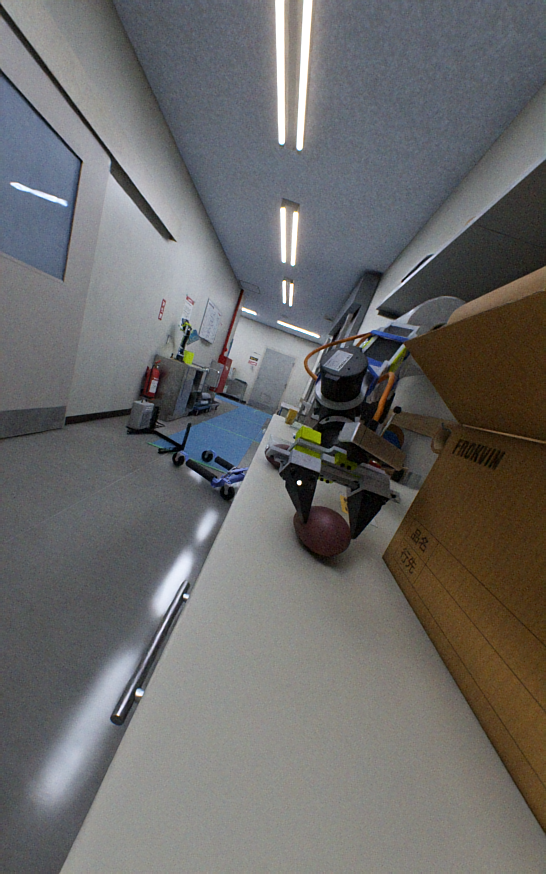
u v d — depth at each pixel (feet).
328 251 10.735
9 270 4.884
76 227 5.799
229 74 5.601
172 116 7.140
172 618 0.986
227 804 0.393
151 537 4.668
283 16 4.350
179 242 10.060
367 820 0.428
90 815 0.346
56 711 2.274
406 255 8.281
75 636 2.846
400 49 4.302
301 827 0.397
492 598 0.726
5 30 3.768
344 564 1.115
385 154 6.057
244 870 0.346
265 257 13.289
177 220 8.952
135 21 5.276
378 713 0.592
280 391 30.261
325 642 0.719
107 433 8.350
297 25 4.338
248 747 0.461
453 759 0.557
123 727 2.324
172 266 10.193
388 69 4.597
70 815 1.830
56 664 2.570
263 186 8.473
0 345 5.199
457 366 0.862
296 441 1.171
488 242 2.638
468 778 0.534
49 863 1.649
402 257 8.682
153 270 9.187
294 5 4.124
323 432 1.281
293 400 30.335
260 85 5.591
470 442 1.002
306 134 6.273
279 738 0.488
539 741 0.539
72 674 2.541
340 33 4.374
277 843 0.375
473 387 0.862
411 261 7.503
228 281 16.614
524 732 0.566
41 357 6.123
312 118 5.865
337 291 14.118
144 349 10.422
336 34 4.404
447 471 1.064
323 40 4.535
